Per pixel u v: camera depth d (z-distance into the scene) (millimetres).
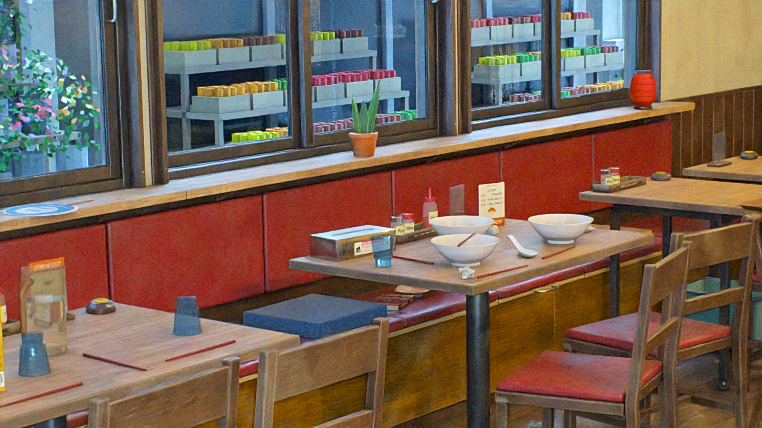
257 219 5445
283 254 5559
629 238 5300
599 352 5069
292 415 5061
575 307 6275
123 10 5018
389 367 5415
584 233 5406
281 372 3526
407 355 5485
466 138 6227
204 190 5082
